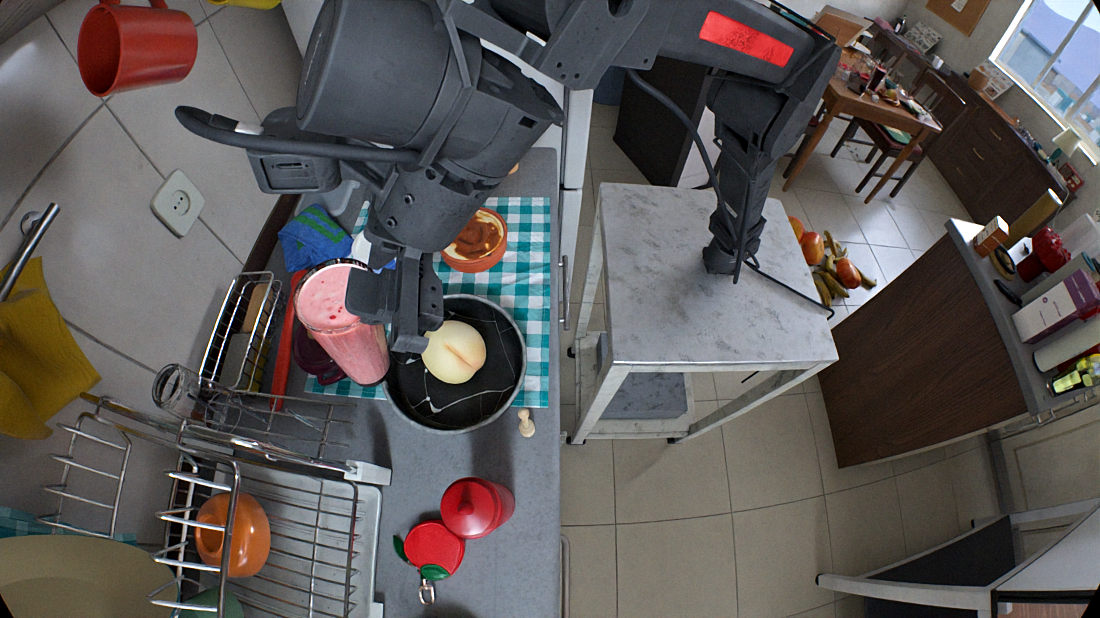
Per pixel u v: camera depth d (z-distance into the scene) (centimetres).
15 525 10.8
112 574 13.9
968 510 102.0
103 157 26.6
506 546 40.1
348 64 9.5
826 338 54.9
